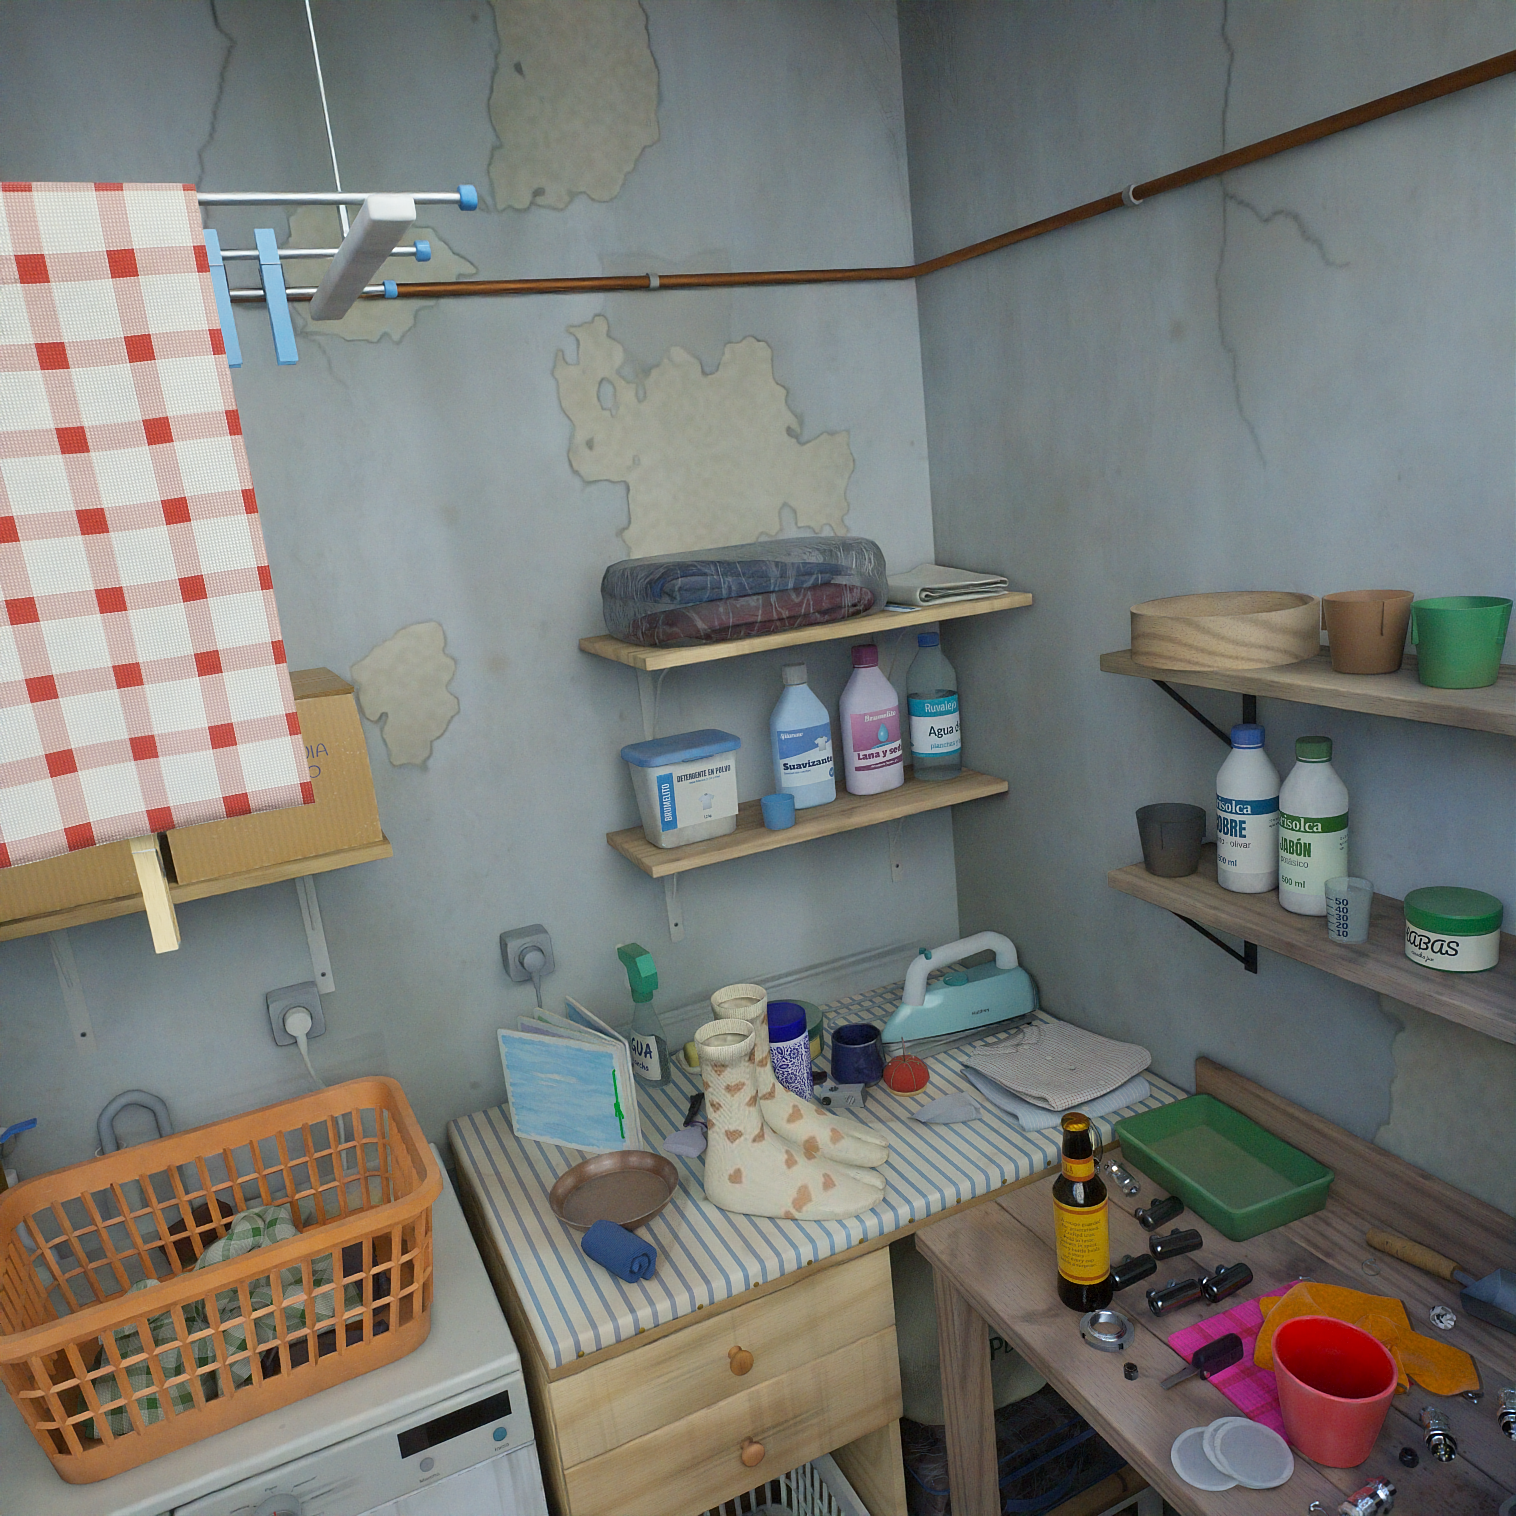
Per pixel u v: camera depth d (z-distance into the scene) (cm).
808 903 214.6
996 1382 191.6
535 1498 145.5
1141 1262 140.5
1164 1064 183.2
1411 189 121.9
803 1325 155.0
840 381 199.6
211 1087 175.8
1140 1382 125.8
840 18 188.8
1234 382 146.6
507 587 181.7
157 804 57.9
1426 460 126.1
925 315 201.9
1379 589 127.6
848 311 198.0
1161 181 147.2
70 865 137.7
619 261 180.3
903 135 196.8
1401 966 122.6
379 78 162.4
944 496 207.0
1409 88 117.5
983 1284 143.0
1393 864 139.3
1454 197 118.1
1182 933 174.0
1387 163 123.7
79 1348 148.9
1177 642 135.7
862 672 198.0
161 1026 171.4
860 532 206.1
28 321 52.0
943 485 206.7
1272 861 144.1
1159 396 158.0
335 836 149.9
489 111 168.9
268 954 176.0
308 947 178.3
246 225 158.7
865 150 194.4
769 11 183.7
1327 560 139.5
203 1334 128.6
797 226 191.7
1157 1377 126.3
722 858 180.3
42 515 53.5
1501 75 110.1
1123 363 162.8
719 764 183.5
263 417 163.5
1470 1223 134.8
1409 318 124.7
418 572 175.8
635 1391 145.6
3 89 145.2
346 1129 185.5
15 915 135.9
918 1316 188.1
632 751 182.6
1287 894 138.2
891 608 181.5
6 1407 140.9
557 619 185.9
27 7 144.8
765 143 187.1
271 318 68.2
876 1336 160.6
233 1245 146.9
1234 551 151.7
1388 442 129.6
